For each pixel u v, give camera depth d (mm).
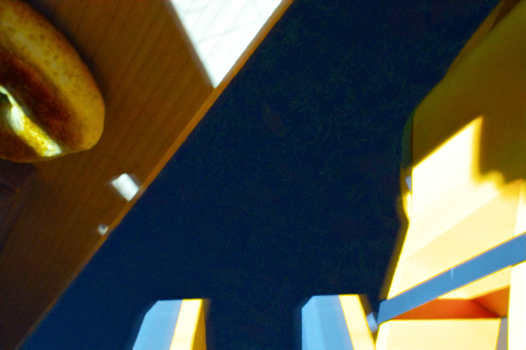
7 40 248
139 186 328
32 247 434
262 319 1991
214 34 236
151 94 274
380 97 1220
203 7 230
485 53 338
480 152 309
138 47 258
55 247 419
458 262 314
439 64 1119
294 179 1457
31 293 492
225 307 2067
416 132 379
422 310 317
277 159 1465
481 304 331
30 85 262
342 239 1533
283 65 1265
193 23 237
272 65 1262
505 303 323
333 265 1661
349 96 1250
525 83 295
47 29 256
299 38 1204
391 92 1202
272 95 1333
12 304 525
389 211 1430
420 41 1103
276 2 215
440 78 1138
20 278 480
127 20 250
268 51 1256
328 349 90
